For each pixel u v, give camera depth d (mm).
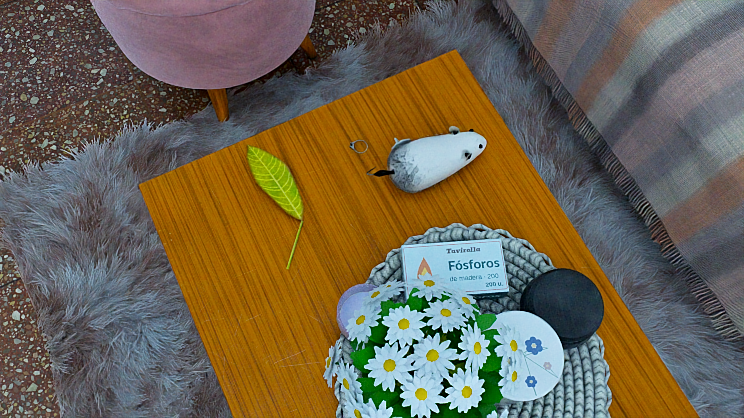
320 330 704
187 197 761
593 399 673
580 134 1220
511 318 604
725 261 920
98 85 1278
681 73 849
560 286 663
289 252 737
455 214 757
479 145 749
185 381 1053
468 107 811
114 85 1279
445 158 727
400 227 750
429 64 834
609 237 1164
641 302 1104
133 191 1166
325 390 681
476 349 495
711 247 937
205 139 1199
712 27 829
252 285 722
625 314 715
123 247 1115
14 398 1055
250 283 723
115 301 1090
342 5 1359
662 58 866
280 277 726
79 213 1155
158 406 1031
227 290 720
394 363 497
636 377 690
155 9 885
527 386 581
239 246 739
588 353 691
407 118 804
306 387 682
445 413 516
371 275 722
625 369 693
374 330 527
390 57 1282
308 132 795
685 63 843
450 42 1310
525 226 753
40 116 1251
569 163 1196
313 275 727
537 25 1111
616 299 721
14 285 1125
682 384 1061
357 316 531
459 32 1306
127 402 1036
